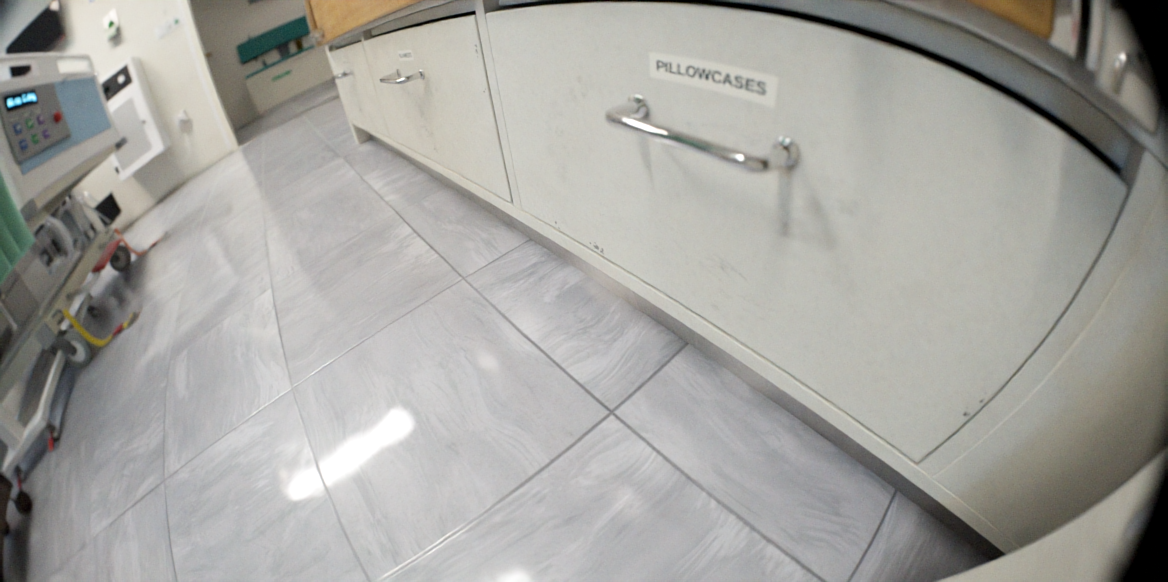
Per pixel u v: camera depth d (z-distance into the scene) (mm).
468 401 416
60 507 211
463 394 424
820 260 202
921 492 230
